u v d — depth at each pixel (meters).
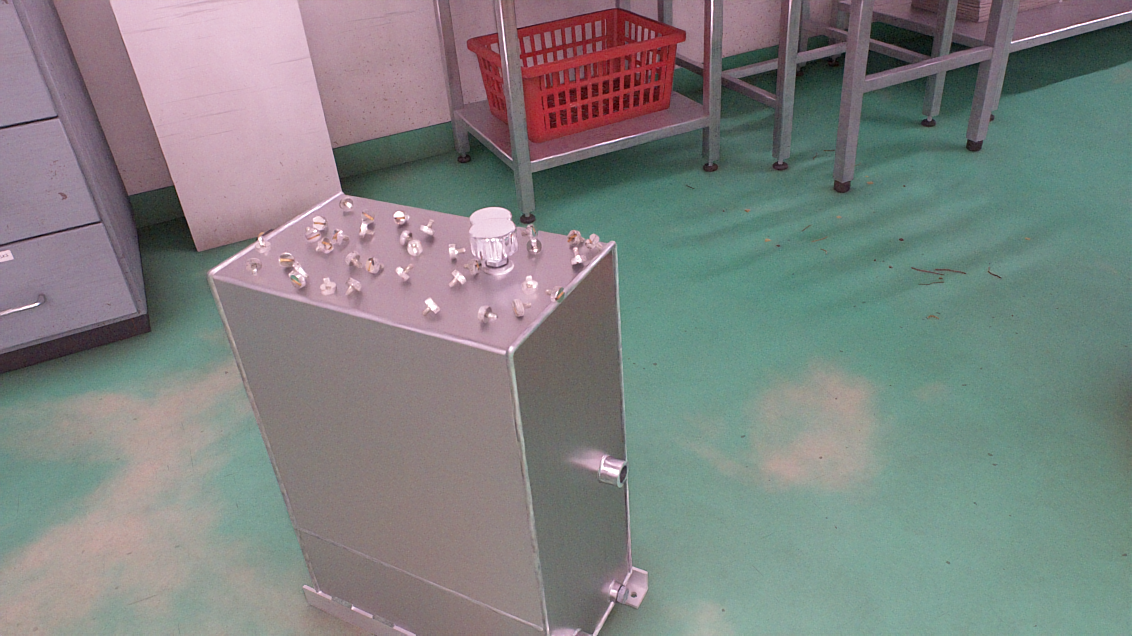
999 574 1.165
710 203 2.167
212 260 2.107
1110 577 1.148
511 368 0.754
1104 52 2.893
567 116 2.162
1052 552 1.189
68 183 1.600
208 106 2.004
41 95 1.516
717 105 2.230
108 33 2.066
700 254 1.954
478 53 2.219
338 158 2.448
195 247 2.174
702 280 1.859
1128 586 1.134
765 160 2.363
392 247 0.929
